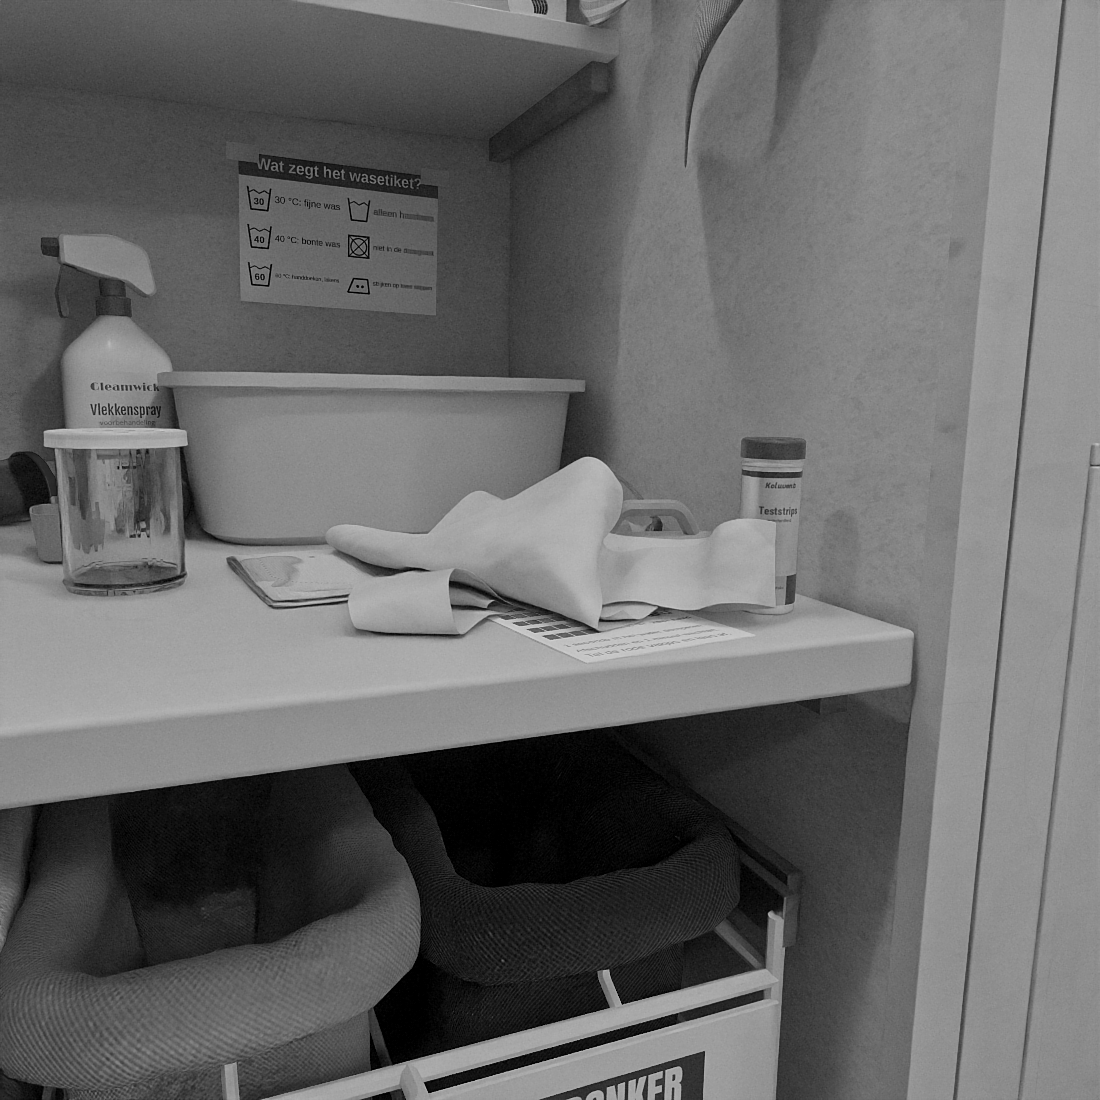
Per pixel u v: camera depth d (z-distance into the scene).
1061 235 0.465
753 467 0.518
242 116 0.944
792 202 0.595
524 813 0.852
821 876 0.604
